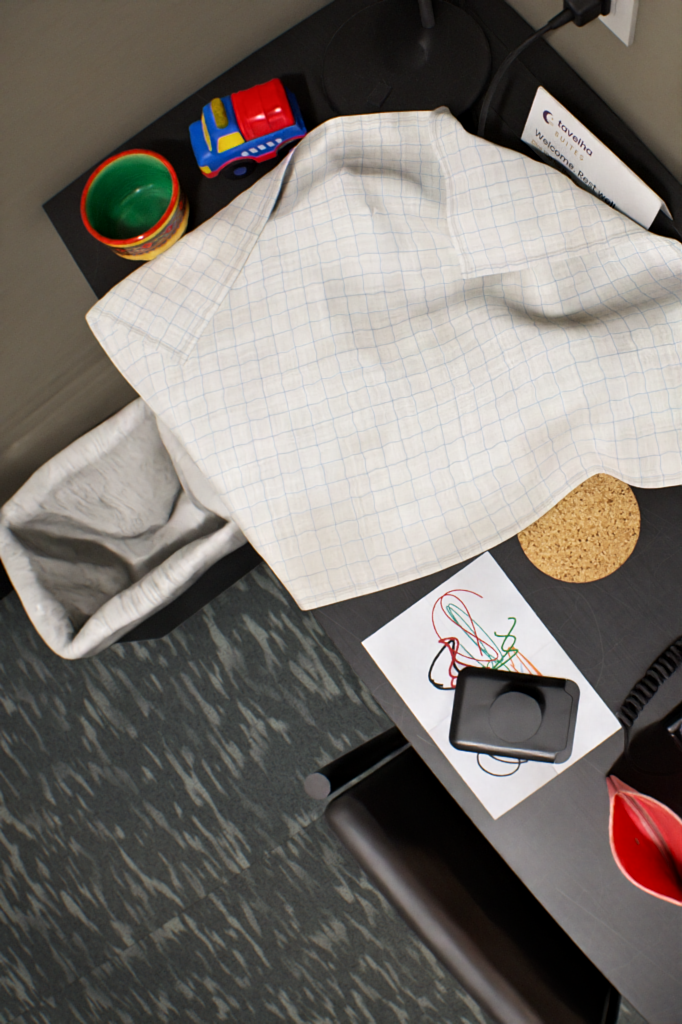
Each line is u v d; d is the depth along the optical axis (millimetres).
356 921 1438
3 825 1460
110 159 846
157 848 1460
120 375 1297
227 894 1444
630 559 831
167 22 832
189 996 1397
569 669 809
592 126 926
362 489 830
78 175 918
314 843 1468
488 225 844
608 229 847
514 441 795
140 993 1395
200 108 933
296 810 1480
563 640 815
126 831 1465
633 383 794
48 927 1418
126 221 888
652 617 819
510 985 696
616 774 789
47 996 1384
